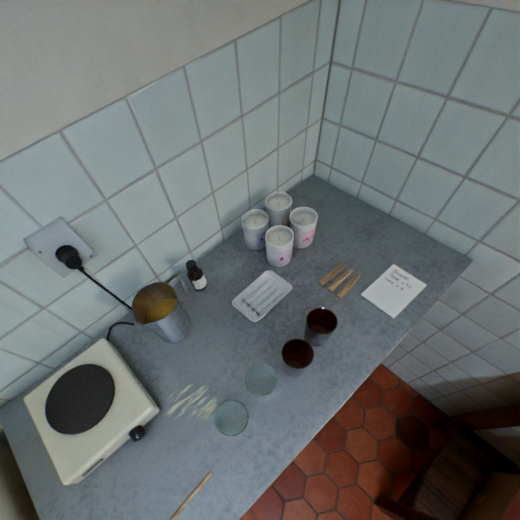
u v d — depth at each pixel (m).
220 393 0.626
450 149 0.624
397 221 0.806
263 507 1.250
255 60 0.553
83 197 0.497
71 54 0.370
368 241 0.783
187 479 0.553
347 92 0.710
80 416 0.562
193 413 0.612
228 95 0.562
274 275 0.745
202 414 0.609
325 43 0.644
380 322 0.666
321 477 1.281
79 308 0.651
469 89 0.537
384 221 0.811
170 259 0.755
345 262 0.758
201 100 0.531
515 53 0.466
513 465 1.047
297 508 1.236
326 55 0.669
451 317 0.933
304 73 0.659
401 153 0.708
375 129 0.717
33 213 0.460
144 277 0.731
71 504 0.554
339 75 0.697
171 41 0.437
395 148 0.712
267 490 1.279
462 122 0.577
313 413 0.586
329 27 0.623
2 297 0.514
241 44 0.515
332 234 0.808
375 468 1.275
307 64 0.648
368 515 1.198
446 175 0.664
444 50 0.527
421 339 1.120
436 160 0.659
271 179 0.831
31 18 0.328
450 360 1.074
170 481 0.555
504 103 0.514
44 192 0.451
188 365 0.666
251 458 0.559
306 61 0.640
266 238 0.708
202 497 0.536
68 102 0.399
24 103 0.369
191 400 0.626
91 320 0.701
